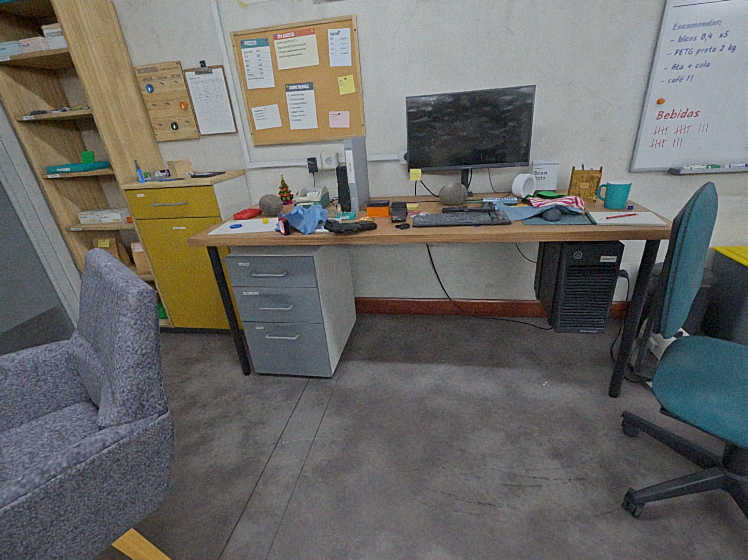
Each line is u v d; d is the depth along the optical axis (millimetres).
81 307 950
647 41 1491
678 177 1679
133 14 1793
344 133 1846
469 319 2129
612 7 1465
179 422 1557
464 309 2153
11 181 1894
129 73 1874
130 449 709
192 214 1835
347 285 1991
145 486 764
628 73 1547
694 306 1628
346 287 1971
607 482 1169
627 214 1268
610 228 1194
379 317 2231
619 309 1984
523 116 1526
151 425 734
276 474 1290
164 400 753
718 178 1653
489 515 1104
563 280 1314
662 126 1591
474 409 1494
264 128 1903
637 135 1625
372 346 1957
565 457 1262
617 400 1479
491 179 1828
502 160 1602
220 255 1911
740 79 1477
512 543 1029
